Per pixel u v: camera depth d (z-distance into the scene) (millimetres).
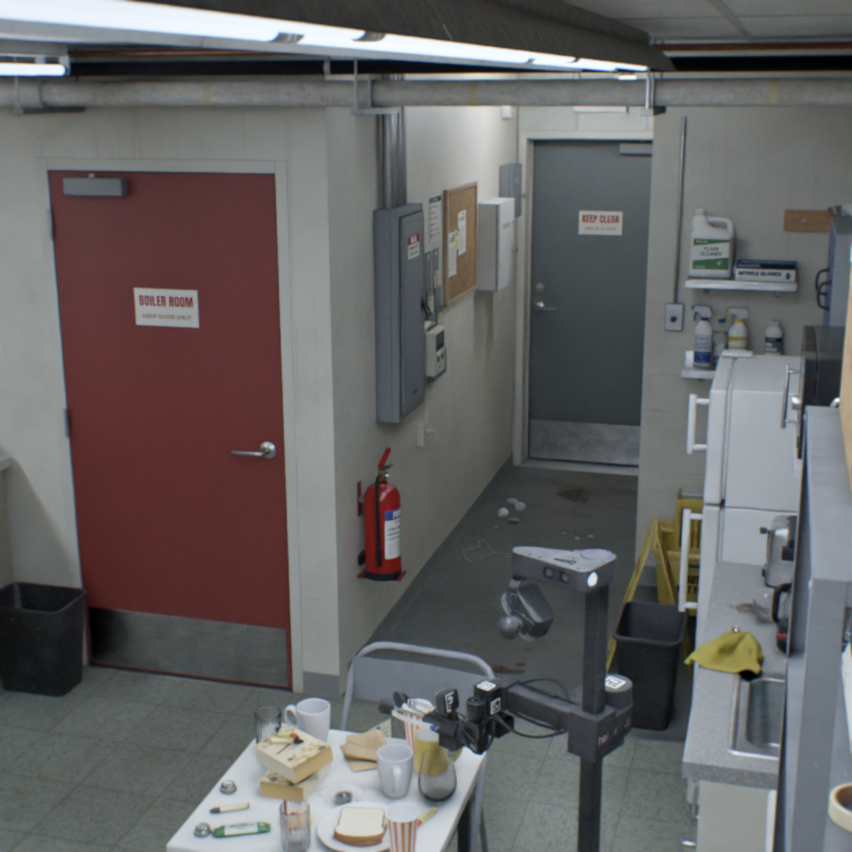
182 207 4652
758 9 2466
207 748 4625
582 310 7847
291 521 4857
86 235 4786
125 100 4327
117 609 5183
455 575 6255
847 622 2854
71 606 4953
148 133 4610
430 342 5610
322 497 4797
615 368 7884
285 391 4724
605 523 6992
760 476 3838
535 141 7660
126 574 5128
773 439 3799
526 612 2592
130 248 4751
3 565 5155
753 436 3813
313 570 4888
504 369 7633
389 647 3560
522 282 7745
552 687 5085
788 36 3805
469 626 5663
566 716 2737
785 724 2189
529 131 7501
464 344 6609
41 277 4881
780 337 5586
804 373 3183
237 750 4611
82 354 4922
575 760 4533
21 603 5188
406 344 5171
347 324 4788
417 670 3518
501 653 5392
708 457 3867
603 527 6928
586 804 2704
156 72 4130
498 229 6648
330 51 1609
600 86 3893
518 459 8044
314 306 4608
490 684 2851
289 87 4159
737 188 5544
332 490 4778
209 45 1280
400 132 5104
